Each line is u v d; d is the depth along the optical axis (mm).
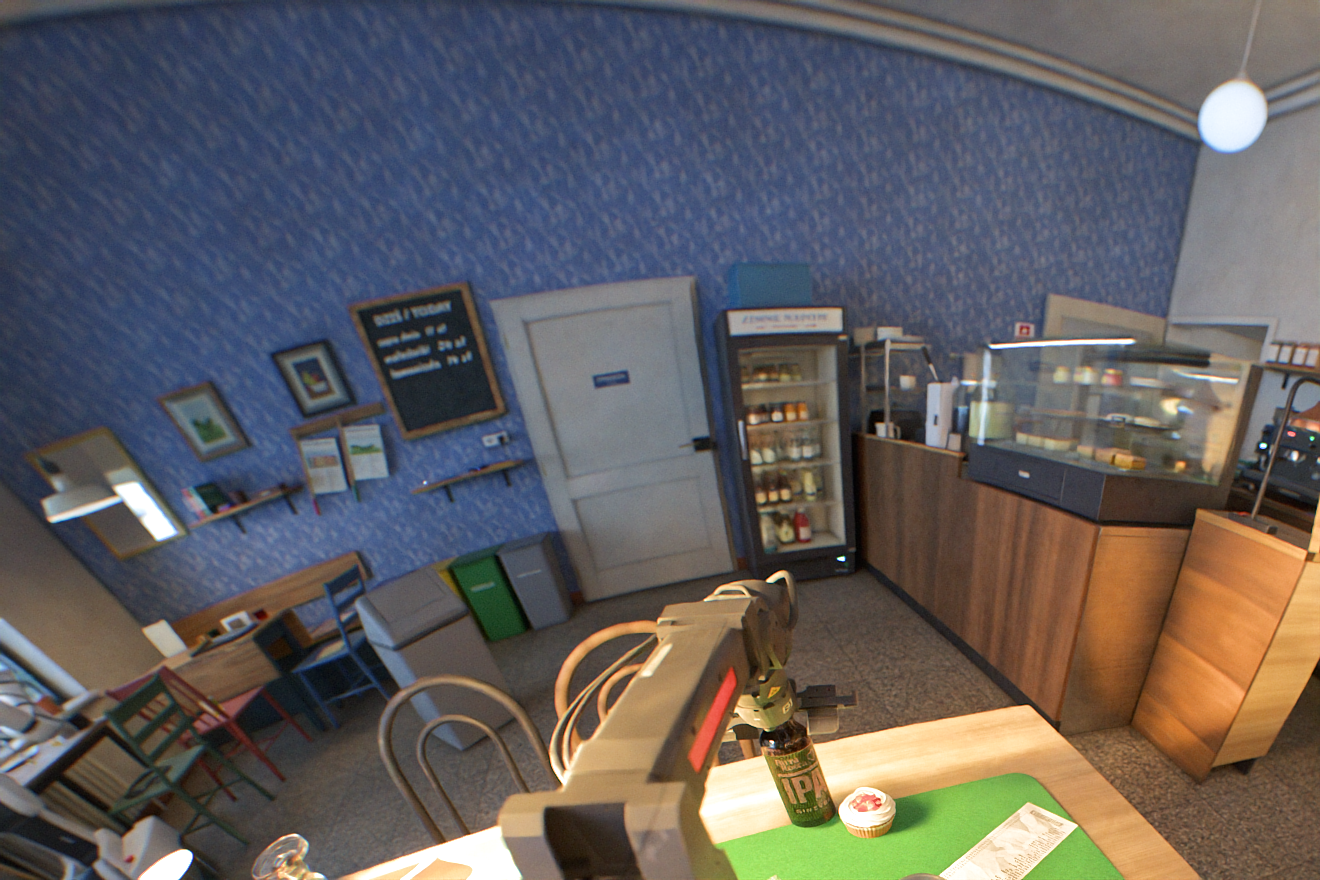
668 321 1809
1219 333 4840
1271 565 1278
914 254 1862
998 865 685
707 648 310
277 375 1154
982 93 1120
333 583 1656
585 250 1350
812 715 550
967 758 826
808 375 2343
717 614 329
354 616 1891
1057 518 1483
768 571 3014
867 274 1913
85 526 1077
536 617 2749
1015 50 930
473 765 1916
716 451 2606
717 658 304
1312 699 2481
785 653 446
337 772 1903
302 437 1431
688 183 1233
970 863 685
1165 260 2106
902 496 2379
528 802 210
